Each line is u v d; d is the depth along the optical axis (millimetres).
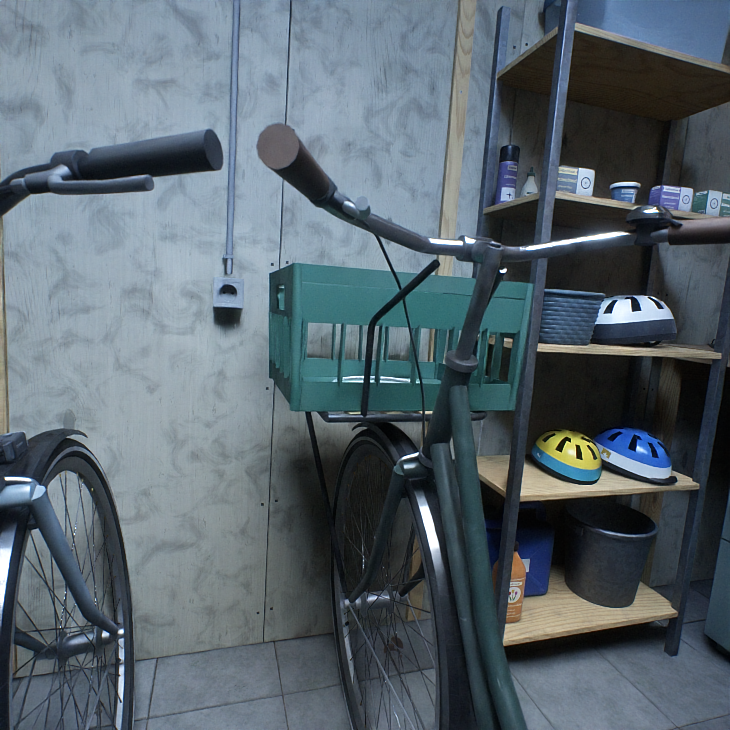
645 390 1595
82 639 813
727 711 1213
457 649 653
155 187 1090
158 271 1118
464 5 1216
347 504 1262
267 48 1115
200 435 1201
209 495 1229
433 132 1258
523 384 1111
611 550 1331
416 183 1265
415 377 825
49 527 612
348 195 1218
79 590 683
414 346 760
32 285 1050
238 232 1156
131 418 1148
